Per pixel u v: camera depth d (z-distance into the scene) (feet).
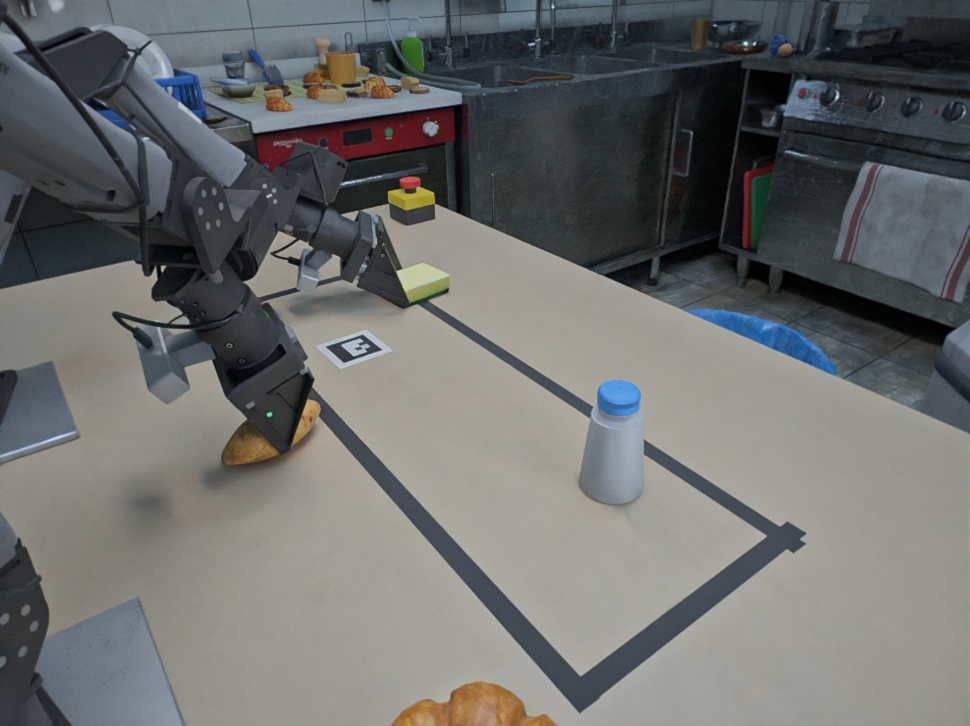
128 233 1.666
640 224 8.659
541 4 9.022
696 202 9.034
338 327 3.145
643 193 8.456
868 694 1.526
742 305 8.770
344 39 7.700
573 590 1.795
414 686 1.564
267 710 1.520
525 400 2.586
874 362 7.468
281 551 1.936
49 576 1.871
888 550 1.896
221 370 2.053
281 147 5.685
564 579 1.828
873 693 1.528
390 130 6.182
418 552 1.923
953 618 1.697
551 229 7.781
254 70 7.160
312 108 5.805
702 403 2.546
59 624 1.732
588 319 3.167
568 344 2.962
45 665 1.593
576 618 1.718
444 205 6.883
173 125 2.505
